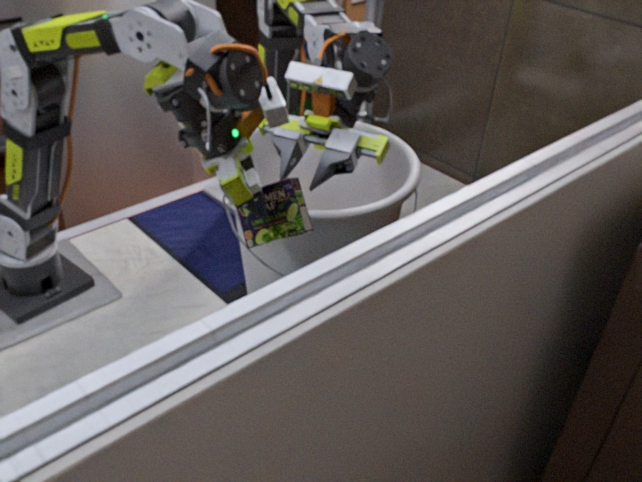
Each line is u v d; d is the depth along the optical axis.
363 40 0.874
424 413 0.417
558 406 0.658
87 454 0.225
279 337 0.276
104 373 0.255
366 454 0.385
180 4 0.714
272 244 0.940
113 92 2.041
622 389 0.460
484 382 0.468
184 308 1.116
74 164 2.194
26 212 0.968
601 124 0.471
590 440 0.499
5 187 2.865
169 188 2.238
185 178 2.213
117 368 0.257
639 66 1.136
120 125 2.106
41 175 0.954
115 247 1.246
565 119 1.275
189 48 0.676
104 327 1.069
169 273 1.191
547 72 1.266
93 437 0.230
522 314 0.454
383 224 0.943
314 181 0.874
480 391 0.472
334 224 0.895
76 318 1.082
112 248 1.243
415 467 0.454
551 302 0.485
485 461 0.570
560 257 0.452
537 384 0.566
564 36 1.215
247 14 5.077
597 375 0.472
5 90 0.845
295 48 1.182
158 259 1.223
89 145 2.151
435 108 1.502
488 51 1.345
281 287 0.303
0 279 1.110
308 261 0.940
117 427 0.234
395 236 0.342
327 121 0.886
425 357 0.377
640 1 1.096
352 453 0.371
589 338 0.612
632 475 0.480
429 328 0.362
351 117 0.916
